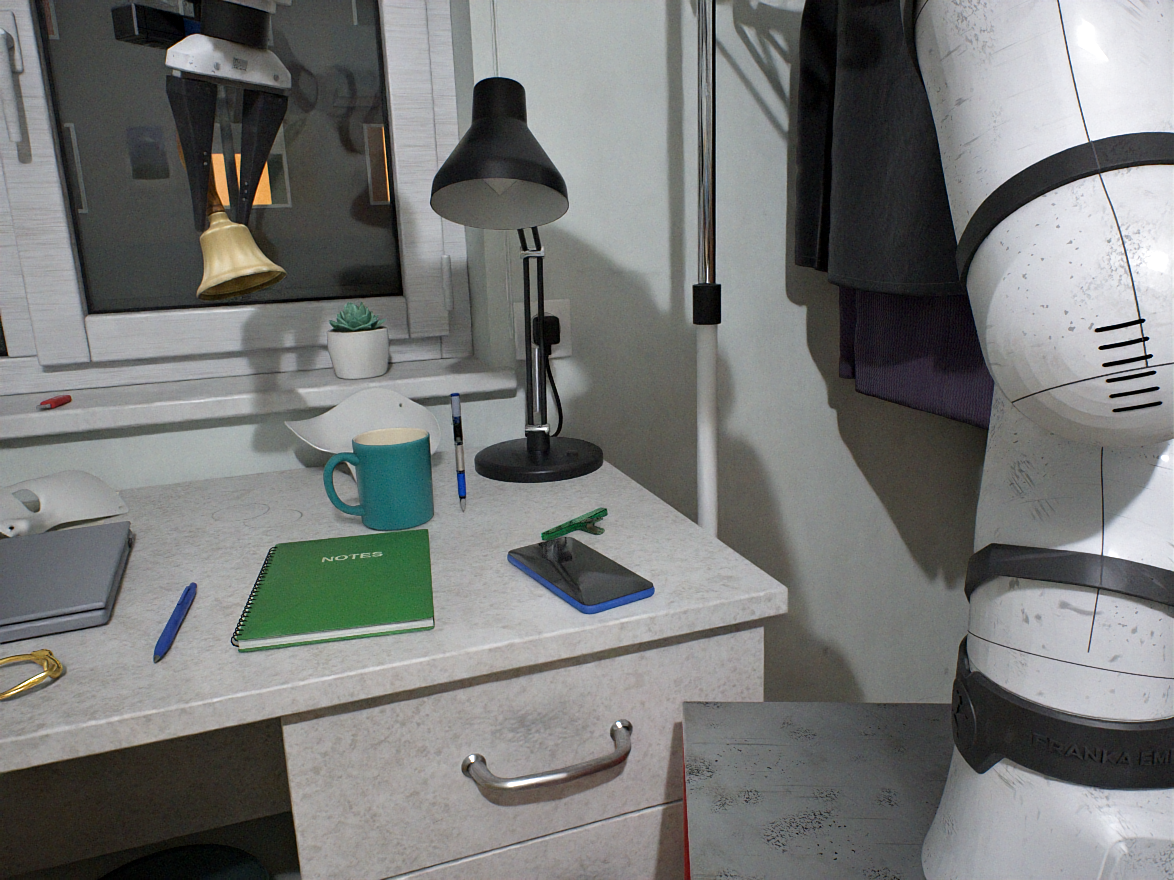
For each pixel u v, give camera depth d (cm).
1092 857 42.0
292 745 64.9
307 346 127.7
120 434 110.9
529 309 113.3
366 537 86.9
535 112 119.7
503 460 110.5
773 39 129.1
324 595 73.5
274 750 108.1
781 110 131.9
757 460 143.8
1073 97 35.7
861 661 160.6
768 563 148.9
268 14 75.4
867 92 110.0
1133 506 41.8
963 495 160.4
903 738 64.5
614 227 127.0
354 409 115.8
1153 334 31.0
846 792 58.7
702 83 94.9
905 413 151.9
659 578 77.5
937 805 57.1
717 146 129.7
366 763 67.2
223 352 122.2
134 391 116.4
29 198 110.5
